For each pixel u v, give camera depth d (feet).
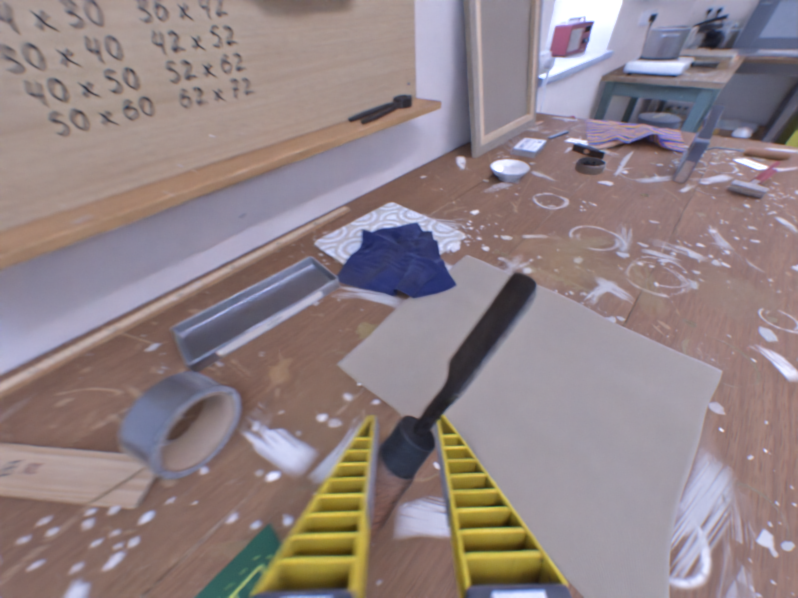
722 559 0.835
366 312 1.593
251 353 1.442
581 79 5.051
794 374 1.207
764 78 8.499
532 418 1.134
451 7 2.434
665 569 0.825
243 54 1.538
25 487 1.019
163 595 0.848
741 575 0.810
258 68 1.612
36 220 1.261
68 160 1.268
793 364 1.239
